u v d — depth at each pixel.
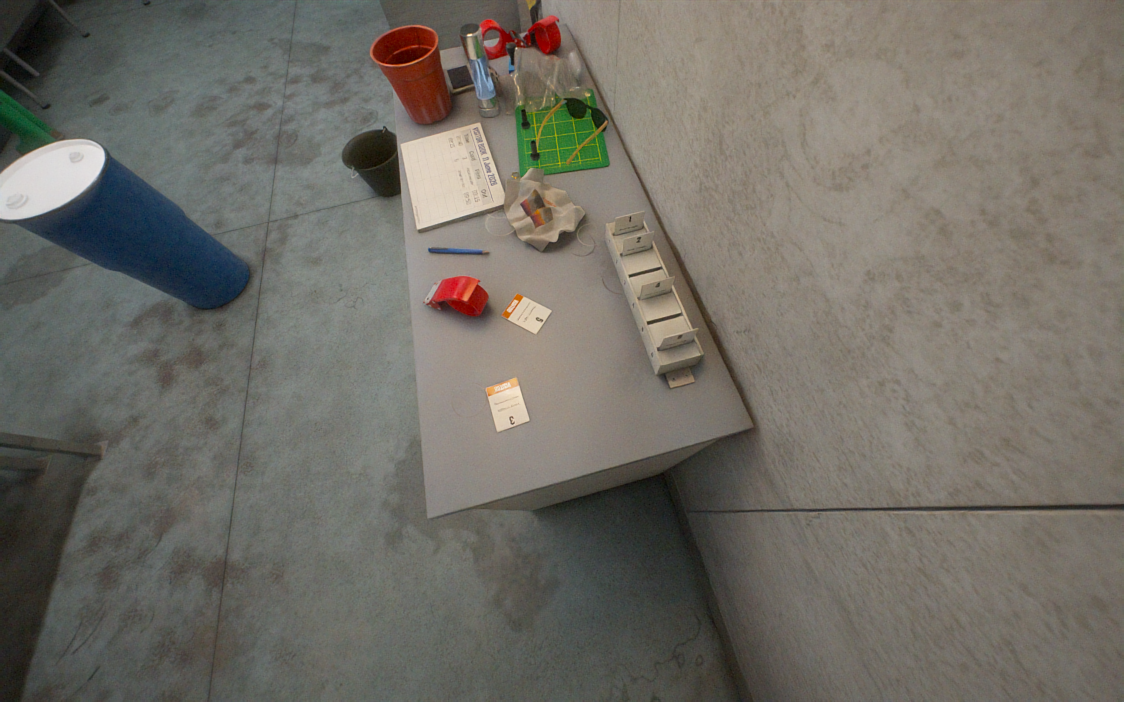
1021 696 0.313
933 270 0.297
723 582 1.057
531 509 1.347
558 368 0.688
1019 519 0.281
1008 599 0.303
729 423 0.628
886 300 0.343
